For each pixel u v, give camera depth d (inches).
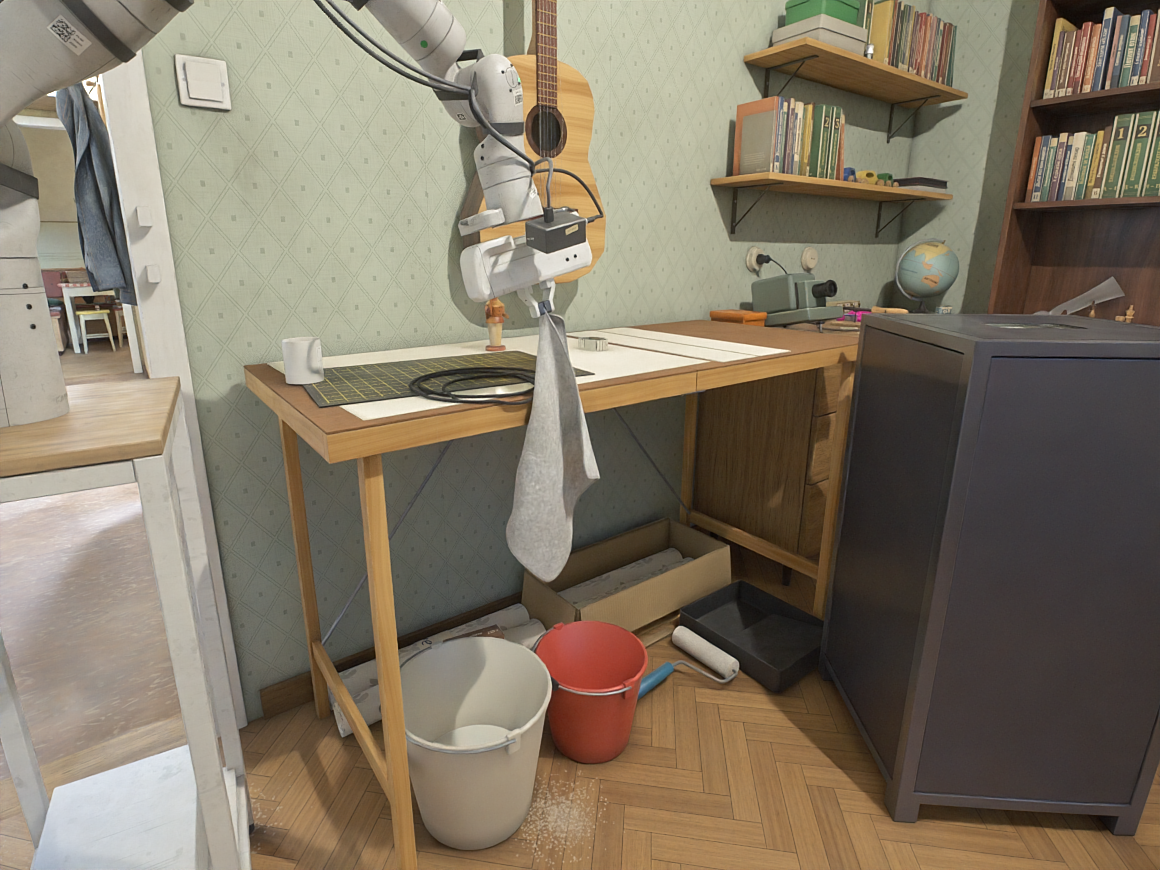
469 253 31.74
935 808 44.51
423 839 42.26
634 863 40.57
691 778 47.18
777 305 73.67
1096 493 36.30
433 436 31.58
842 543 54.01
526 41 55.23
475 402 33.25
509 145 30.66
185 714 25.59
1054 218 84.27
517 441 63.96
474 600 64.88
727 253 77.31
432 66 28.83
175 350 43.62
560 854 41.20
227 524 48.60
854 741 50.66
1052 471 36.20
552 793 45.89
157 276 40.83
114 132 39.06
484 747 37.49
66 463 21.63
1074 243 82.95
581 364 44.77
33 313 25.01
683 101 67.79
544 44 50.87
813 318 69.57
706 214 73.63
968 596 38.69
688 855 41.10
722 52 69.73
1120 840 41.78
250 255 45.63
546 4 50.23
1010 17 85.44
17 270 24.28
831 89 82.99
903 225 101.22
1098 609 38.14
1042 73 75.95
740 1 69.74
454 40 28.21
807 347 52.48
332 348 50.70
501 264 32.50
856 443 51.35
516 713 47.77
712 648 59.52
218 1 41.22
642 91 64.16
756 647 60.88
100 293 260.24
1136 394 34.66
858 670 50.09
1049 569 37.76
